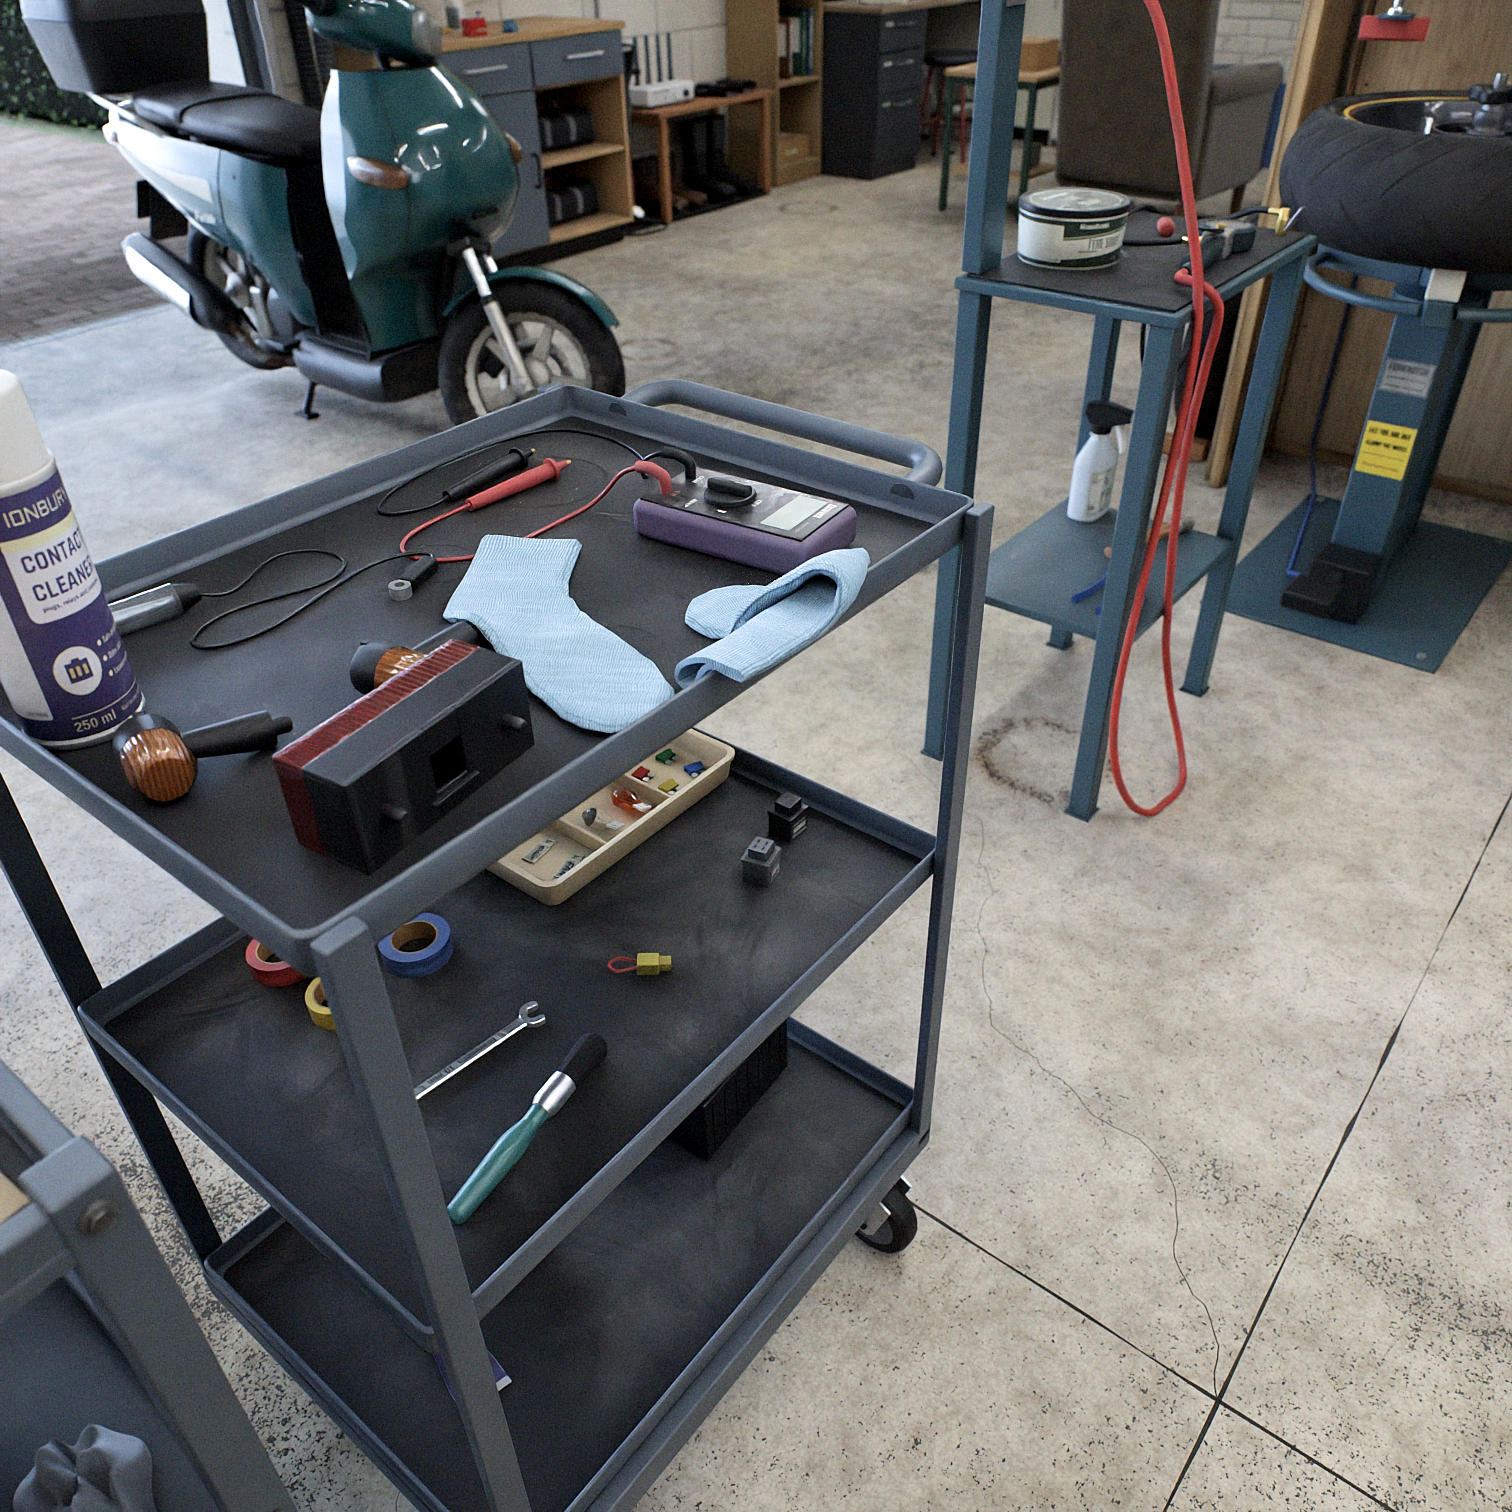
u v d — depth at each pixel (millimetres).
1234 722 2185
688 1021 952
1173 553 1790
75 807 2038
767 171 5782
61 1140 507
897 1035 1610
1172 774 2062
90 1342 749
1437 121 2225
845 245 5031
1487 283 2182
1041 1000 1655
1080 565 2006
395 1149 609
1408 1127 1479
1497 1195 1402
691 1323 1112
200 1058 930
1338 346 2940
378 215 2765
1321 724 2175
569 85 4955
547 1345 1097
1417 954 1713
